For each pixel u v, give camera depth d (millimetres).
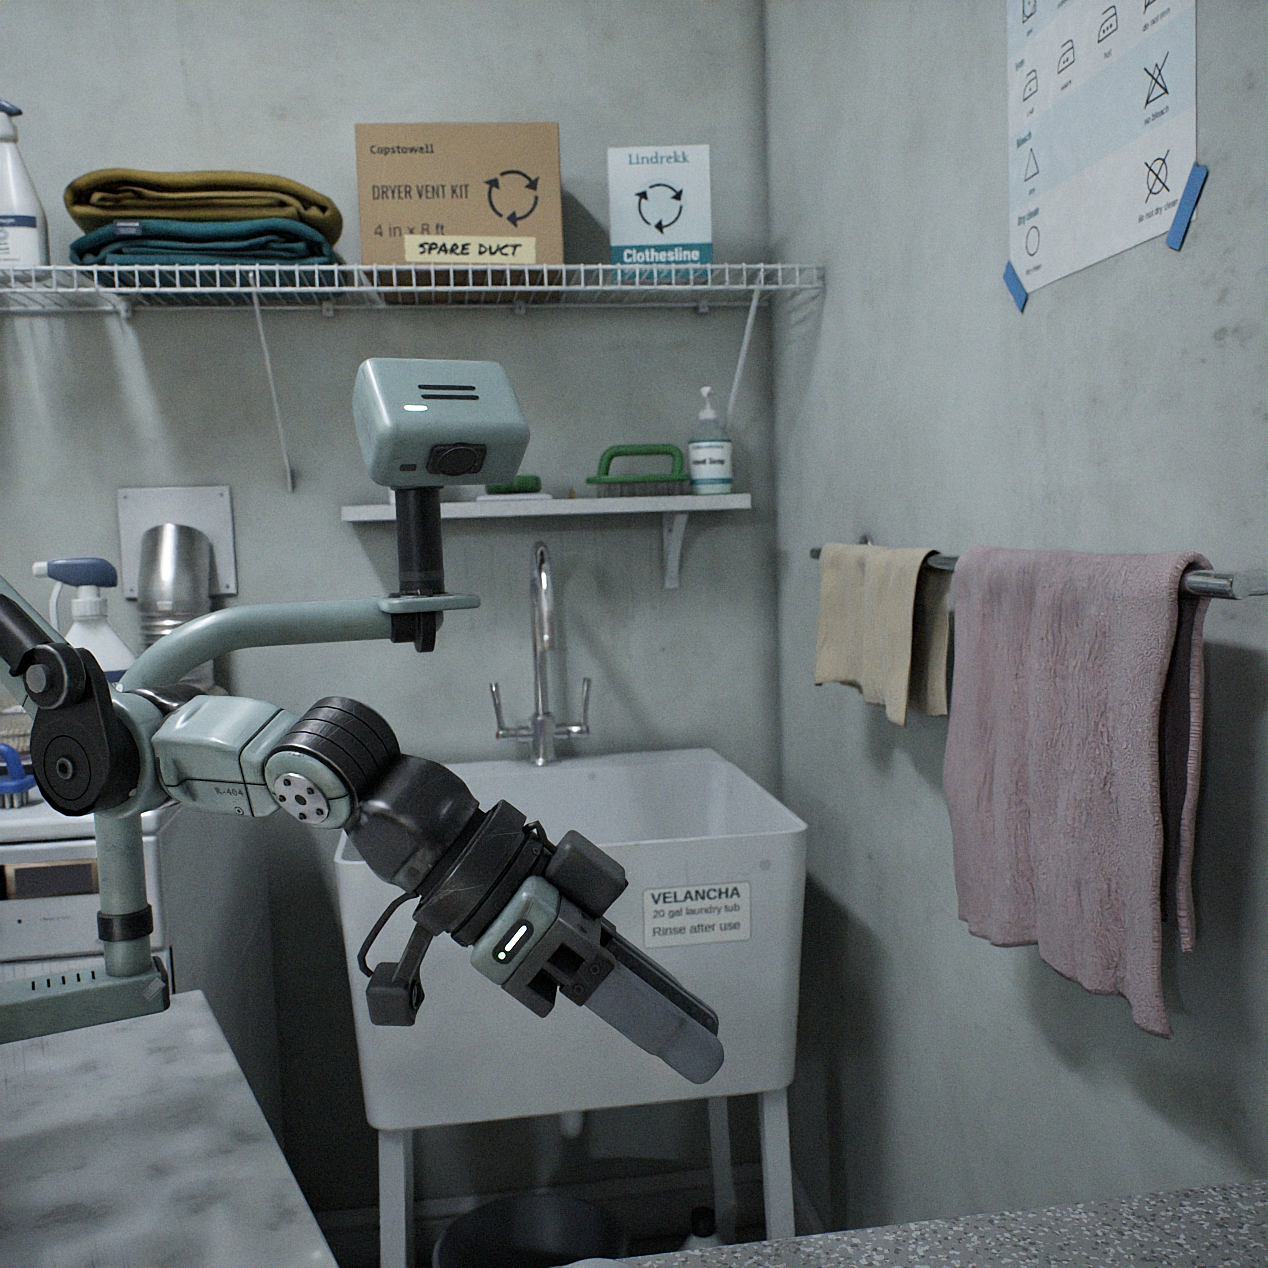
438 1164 2103
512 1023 1501
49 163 1874
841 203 1682
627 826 1958
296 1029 2046
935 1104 1497
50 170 1875
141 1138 721
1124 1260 557
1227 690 899
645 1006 474
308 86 1921
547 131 1721
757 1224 2187
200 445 1943
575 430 2030
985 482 1280
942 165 1349
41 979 736
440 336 1984
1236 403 874
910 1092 1580
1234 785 896
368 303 1948
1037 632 995
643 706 2088
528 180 1725
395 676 2020
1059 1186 1192
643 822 1962
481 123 1713
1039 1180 1233
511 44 1962
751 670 2111
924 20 1379
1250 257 852
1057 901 981
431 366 726
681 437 2058
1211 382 901
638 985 474
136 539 1933
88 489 1923
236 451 1952
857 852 1743
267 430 1956
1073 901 967
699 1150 2173
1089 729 926
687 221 1829
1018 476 1207
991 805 1117
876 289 1566
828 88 1713
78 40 1865
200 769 493
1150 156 961
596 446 2038
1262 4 827
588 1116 2136
